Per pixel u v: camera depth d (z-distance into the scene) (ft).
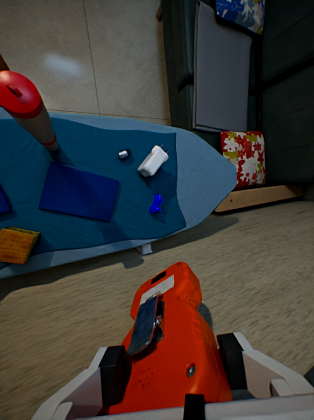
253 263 1.195
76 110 3.413
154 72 4.029
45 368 0.597
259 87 3.837
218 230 2.100
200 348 0.285
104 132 1.203
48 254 1.124
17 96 0.536
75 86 3.371
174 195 1.491
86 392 0.259
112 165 1.249
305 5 2.735
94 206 1.198
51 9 3.120
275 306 0.778
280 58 3.095
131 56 3.776
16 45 2.957
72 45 3.297
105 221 1.247
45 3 3.076
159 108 4.159
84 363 0.600
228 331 0.672
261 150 3.306
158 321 0.368
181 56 2.928
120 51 3.671
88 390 0.262
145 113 4.022
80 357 0.623
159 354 0.320
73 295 1.015
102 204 1.220
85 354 0.633
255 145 3.215
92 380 0.269
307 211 2.661
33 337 0.735
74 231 1.179
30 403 0.501
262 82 3.412
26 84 0.547
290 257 1.228
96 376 0.276
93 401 0.266
